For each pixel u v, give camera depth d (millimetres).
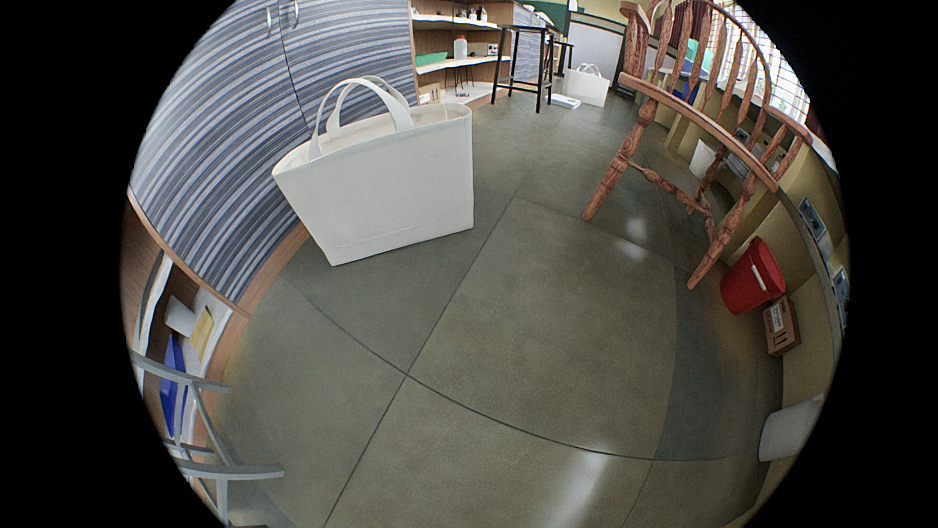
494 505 249
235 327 360
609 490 244
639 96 2196
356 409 343
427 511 234
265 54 147
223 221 274
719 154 403
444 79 1303
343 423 321
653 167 938
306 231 574
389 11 345
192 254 192
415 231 529
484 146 892
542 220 634
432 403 366
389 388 376
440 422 346
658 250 590
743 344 377
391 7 335
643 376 383
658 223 665
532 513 235
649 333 440
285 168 343
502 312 475
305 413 314
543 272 534
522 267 541
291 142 389
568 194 713
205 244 230
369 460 285
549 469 291
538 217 641
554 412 358
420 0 609
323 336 422
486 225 616
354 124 388
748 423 211
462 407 365
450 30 994
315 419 312
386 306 475
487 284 513
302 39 206
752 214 367
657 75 1781
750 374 310
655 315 466
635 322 458
